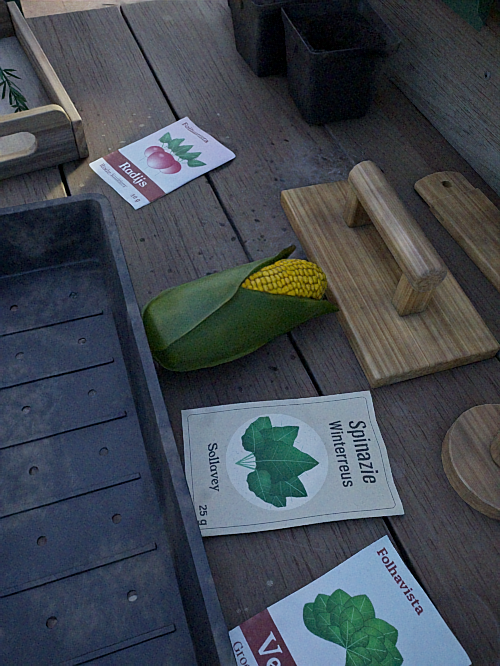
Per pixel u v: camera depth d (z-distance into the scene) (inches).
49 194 19.78
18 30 23.76
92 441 14.46
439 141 22.41
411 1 22.06
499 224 19.09
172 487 11.84
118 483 13.79
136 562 12.81
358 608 12.34
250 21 22.75
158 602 12.35
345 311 16.53
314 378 15.94
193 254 18.40
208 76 24.45
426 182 20.29
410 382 15.91
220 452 14.25
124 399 15.19
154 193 19.87
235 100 23.49
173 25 26.85
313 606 12.35
